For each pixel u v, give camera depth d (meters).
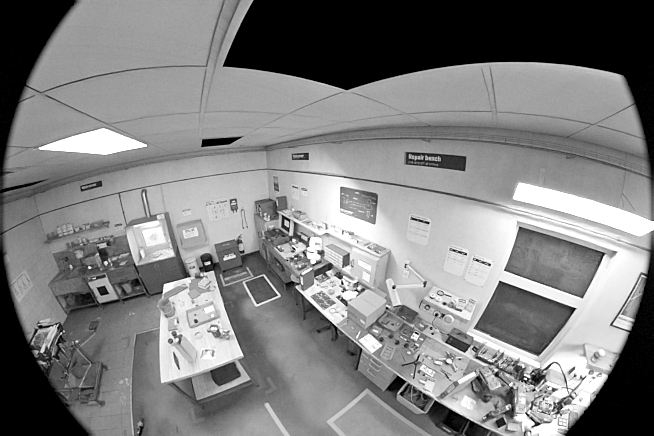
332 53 0.404
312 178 3.044
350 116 1.319
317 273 3.563
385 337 1.647
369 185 2.143
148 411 0.731
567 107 0.272
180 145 2.009
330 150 2.555
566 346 0.472
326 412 1.305
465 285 1.385
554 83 0.213
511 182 0.972
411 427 0.999
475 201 1.242
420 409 1.066
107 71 0.187
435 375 1.107
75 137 0.381
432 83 0.551
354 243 2.250
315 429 1.101
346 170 2.392
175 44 0.238
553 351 0.582
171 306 1.605
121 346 1.363
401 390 1.381
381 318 1.874
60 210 1.332
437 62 0.376
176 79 0.403
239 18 0.217
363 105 0.992
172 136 1.310
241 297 3.171
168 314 1.538
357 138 1.938
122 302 2.168
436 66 0.401
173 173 3.125
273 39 0.317
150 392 0.978
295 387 1.612
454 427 0.835
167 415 0.814
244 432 0.957
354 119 1.432
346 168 2.384
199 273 2.371
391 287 1.645
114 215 2.344
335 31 0.300
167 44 0.225
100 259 2.022
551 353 0.594
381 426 1.083
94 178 1.894
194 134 1.462
